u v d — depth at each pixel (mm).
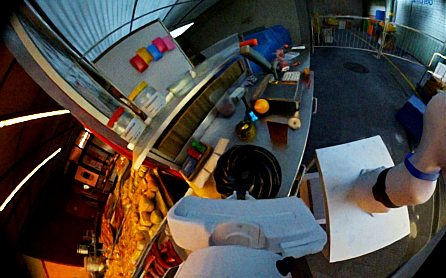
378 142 202
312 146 1000
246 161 316
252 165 298
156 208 606
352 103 945
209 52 4193
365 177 174
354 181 211
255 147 338
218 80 683
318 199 508
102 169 3657
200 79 376
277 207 112
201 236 75
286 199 127
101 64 485
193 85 367
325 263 305
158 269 247
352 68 1200
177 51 1126
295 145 337
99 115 226
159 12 1056
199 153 490
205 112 673
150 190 681
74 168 1326
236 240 77
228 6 1996
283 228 75
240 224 80
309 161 441
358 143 260
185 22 2638
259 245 76
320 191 530
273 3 1488
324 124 1050
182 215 98
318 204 490
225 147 476
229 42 3321
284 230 72
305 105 407
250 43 340
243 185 270
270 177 252
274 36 1420
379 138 204
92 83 409
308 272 101
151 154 362
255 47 1236
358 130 762
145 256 355
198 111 628
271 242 67
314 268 321
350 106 946
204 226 77
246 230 79
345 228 149
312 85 451
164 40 901
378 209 91
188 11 1792
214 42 3576
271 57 1335
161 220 471
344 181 234
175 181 1064
